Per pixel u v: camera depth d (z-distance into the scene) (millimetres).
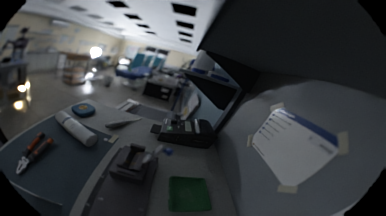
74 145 205
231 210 149
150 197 160
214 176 288
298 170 117
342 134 74
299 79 207
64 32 1878
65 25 1589
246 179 215
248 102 395
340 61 56
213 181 265
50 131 183
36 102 843
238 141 346
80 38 2944
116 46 6130
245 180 215
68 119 231
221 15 87
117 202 107
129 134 371
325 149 93
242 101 436
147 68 4217
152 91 2901
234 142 363
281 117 230
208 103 982
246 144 303
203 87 578
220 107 627
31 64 1086
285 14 50
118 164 168
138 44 6425
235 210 149
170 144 399
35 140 105
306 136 145
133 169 173
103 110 445
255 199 141
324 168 73
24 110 537
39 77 1419
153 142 378
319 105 141
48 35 1253
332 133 95
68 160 149
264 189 147
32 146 85
